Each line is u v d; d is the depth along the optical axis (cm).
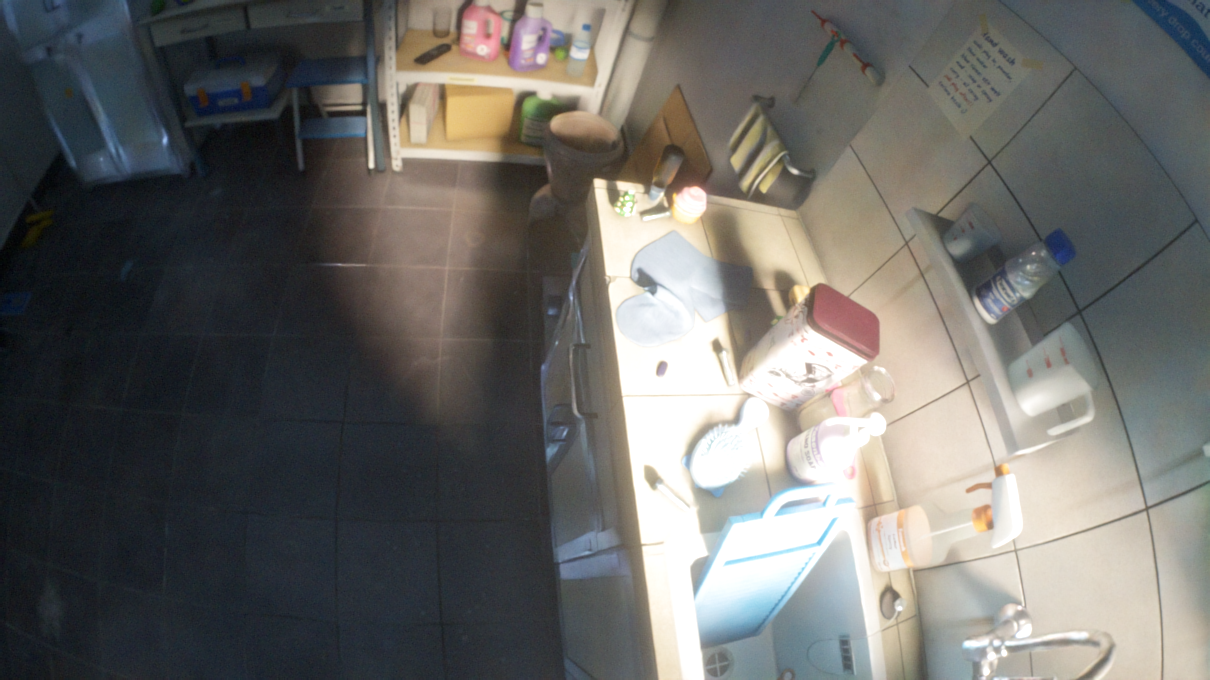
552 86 155.2
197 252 137.9
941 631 53.0
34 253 107.0
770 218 90.6
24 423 83.0
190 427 112.1
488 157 181.6
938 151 58.0
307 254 151.4
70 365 100.8
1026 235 45.2
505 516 130.8
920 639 56.1
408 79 141.7
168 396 113.1
